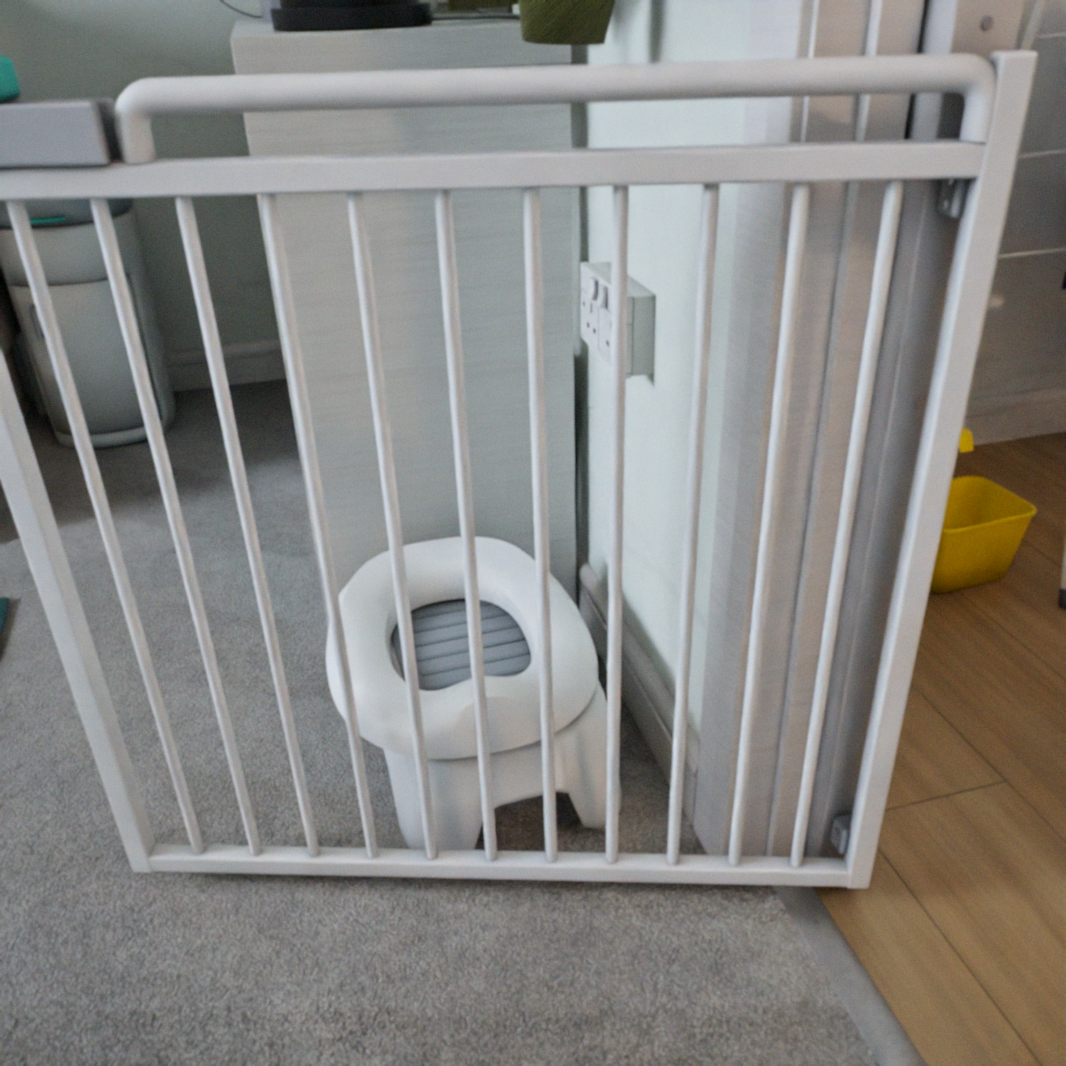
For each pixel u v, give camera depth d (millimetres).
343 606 1121
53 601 814
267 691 1275
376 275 1087
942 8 604
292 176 634
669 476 993
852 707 866
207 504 1754
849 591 821
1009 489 1707
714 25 748
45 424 2115
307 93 608
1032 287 1752
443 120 1029
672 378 944
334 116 1000
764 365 733
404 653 829
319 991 888
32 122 621
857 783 918
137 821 943
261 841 1048
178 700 1264
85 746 1191
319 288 1078
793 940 919
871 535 776
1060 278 1759
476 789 977
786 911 948
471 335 1149
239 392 2250
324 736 1194
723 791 952
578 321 1224
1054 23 1527
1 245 1783
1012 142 599
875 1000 860
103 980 905
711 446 877
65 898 989
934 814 1051
